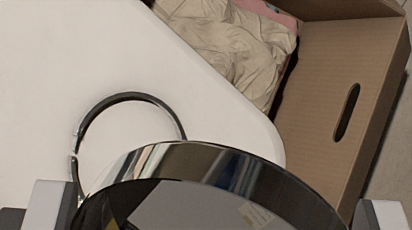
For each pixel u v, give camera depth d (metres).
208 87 0.496
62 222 0.139
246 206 0.138
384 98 1.201
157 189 0.142
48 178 0.460
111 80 0.472
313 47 1.336
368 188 1.463
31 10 0.451
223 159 0.131
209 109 0.497
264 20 1.252
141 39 0.478
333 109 1.228
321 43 1.321
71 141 0.464
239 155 0.132
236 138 0.505
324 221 0.131
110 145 0.474
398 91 1.478
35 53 0.454
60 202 0.144
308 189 0.132
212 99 0.497
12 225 0.144
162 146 0.136
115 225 0.151
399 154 1.486
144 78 0.480
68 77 0.462
